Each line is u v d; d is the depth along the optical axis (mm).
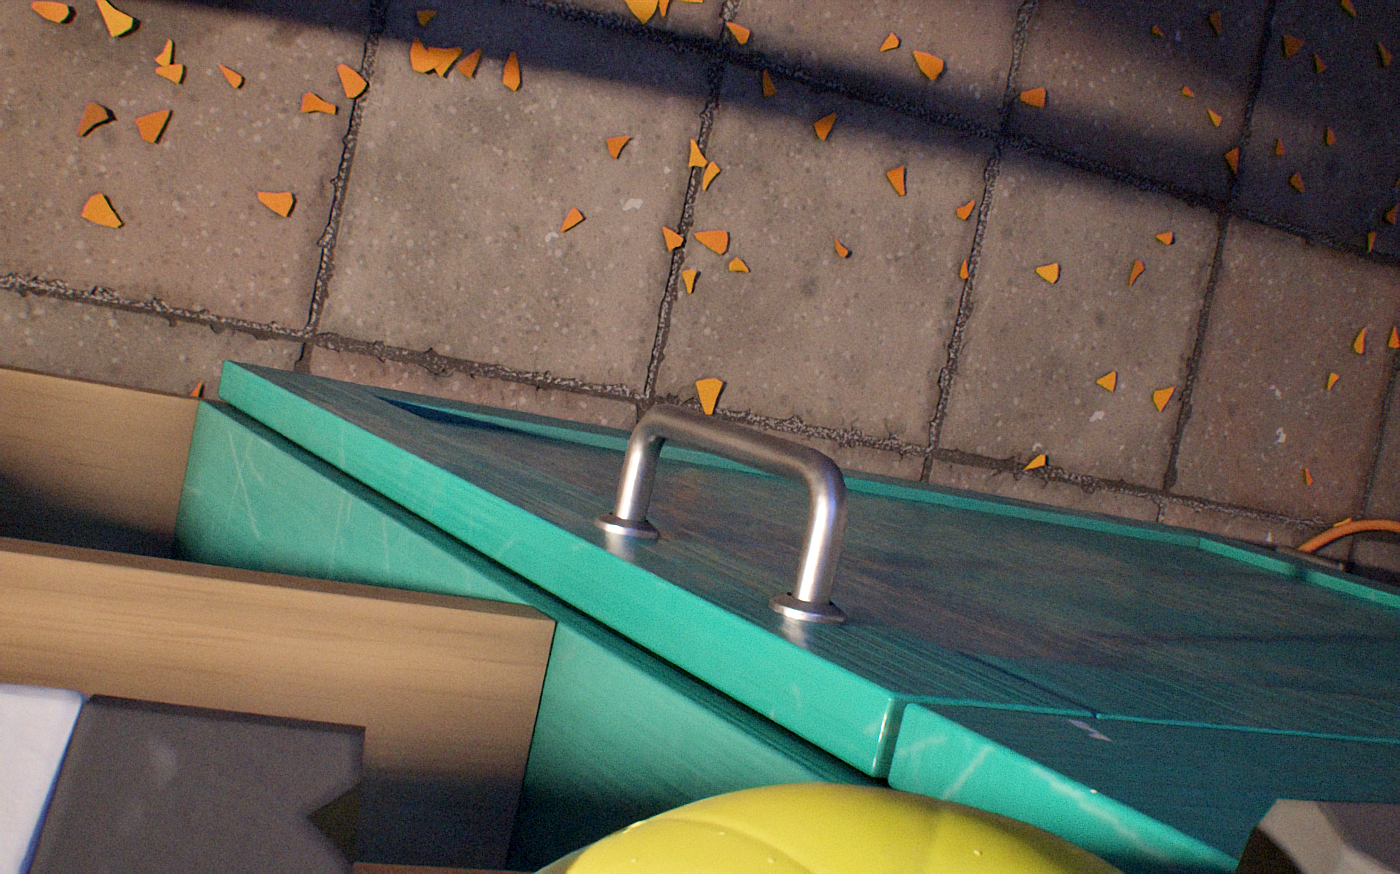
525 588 514
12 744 57
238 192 931
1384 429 1342
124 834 54
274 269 947
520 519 532
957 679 398
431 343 993
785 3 1056
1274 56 1234
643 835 61
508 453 752
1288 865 69
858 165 1096
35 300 893
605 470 768
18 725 58
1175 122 1202
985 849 59
